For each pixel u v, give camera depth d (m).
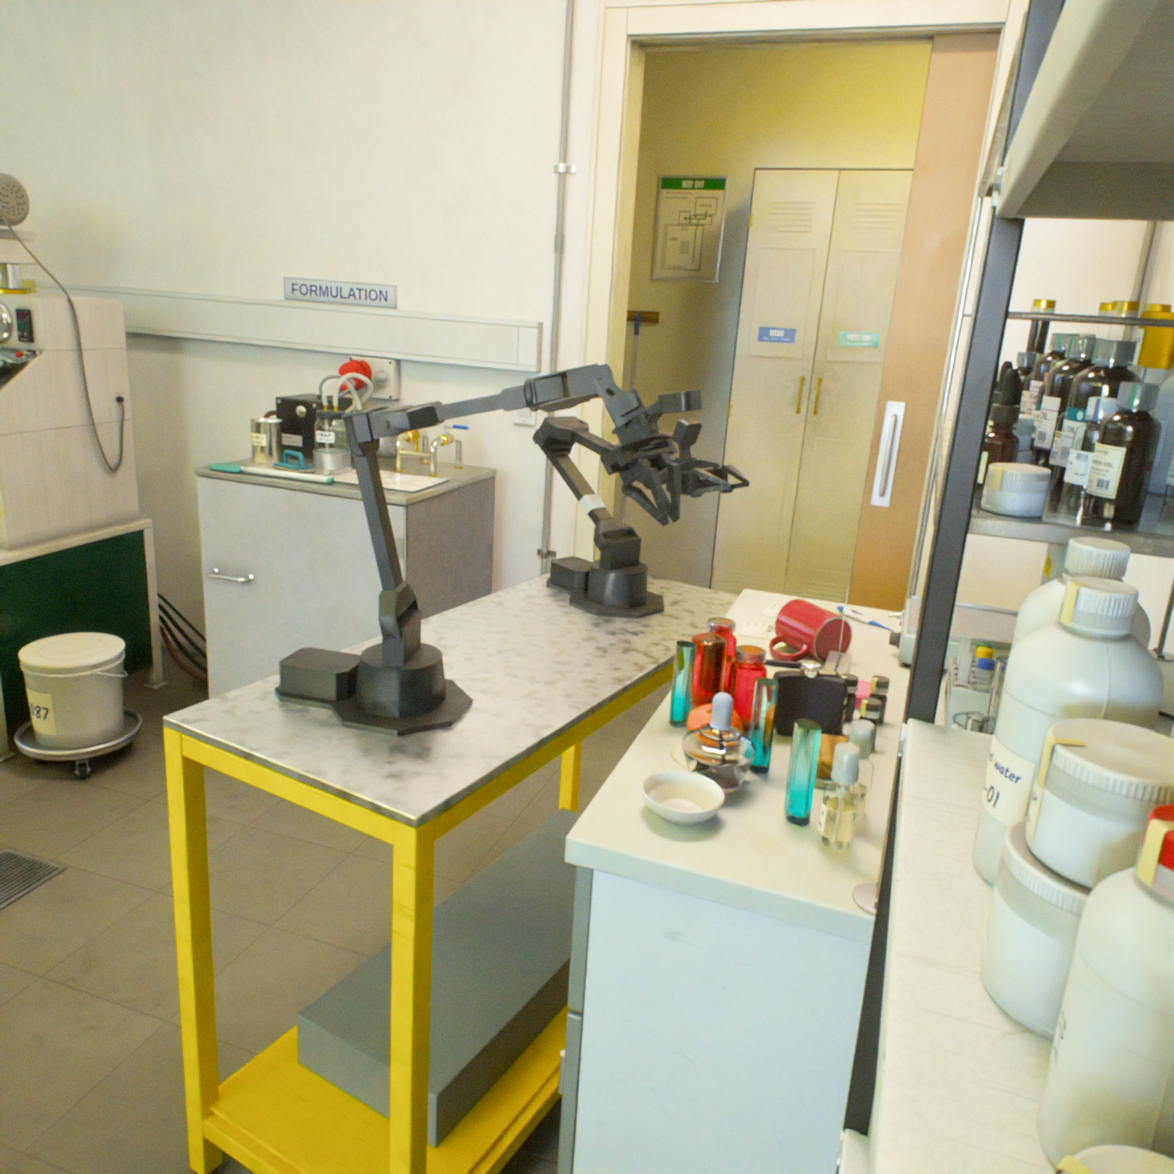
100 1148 1.679
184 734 1.384
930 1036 0.438
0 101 3.536
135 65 3.311
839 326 4.073
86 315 3.040
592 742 3.272
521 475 3.189
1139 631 0.592
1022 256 2.547
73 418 3.049
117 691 2.910
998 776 0.545
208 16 3.174
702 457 4.732
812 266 4.051
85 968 2.100
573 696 1.552
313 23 3.057
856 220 3.954
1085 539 0.619
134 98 3.343
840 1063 0.971
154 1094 1.793
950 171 2.605
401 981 1.246
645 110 4.439
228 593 2.867
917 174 2.633
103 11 3.302
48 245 3.621
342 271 3.232
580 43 2.796
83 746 2.861
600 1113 1.091
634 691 1.653
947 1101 0.403
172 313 3.452
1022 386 1.458
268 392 3.449
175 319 3.454
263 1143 1.529
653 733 1.259
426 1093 1.316
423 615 2.786
